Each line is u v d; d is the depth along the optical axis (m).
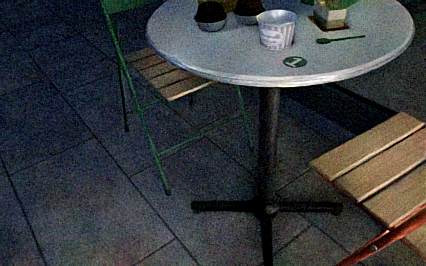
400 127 0.907
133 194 1.424
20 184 1.511
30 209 1.400
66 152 1.652
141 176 1.498
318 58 0.665
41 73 2.271
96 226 1.315
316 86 1.676
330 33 0.744
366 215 1.270
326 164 0.825
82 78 2.183
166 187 1.382
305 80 0.621
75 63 2.346
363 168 0.807
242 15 0.791
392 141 0.871
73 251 1.239
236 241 1.225
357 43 0.701
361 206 0.758
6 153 1.677
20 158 1.642
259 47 0.717
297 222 1.268
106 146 1.666
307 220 1.274
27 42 2.667
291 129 1.668
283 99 1.861
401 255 1.143
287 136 1.631
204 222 1.295
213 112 1.816
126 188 1.452
